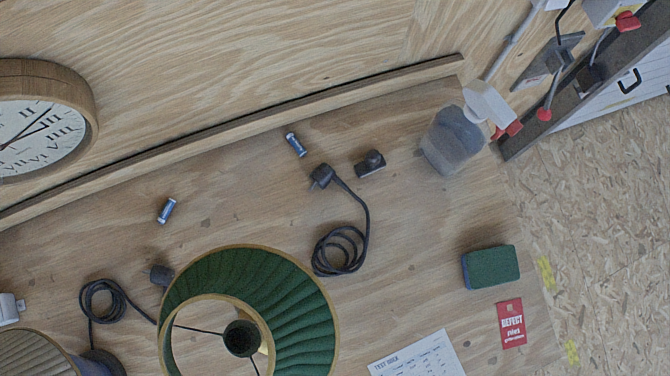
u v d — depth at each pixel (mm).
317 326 437
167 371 330
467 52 821
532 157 1746
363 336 754
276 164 814
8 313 709
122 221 788
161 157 765
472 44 791
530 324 759
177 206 796
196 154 812
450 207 802
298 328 409
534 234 1681
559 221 1692
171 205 784
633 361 1569
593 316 1612
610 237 1681
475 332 756
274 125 812
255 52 570
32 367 445
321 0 506
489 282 743
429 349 749
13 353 443
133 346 741
